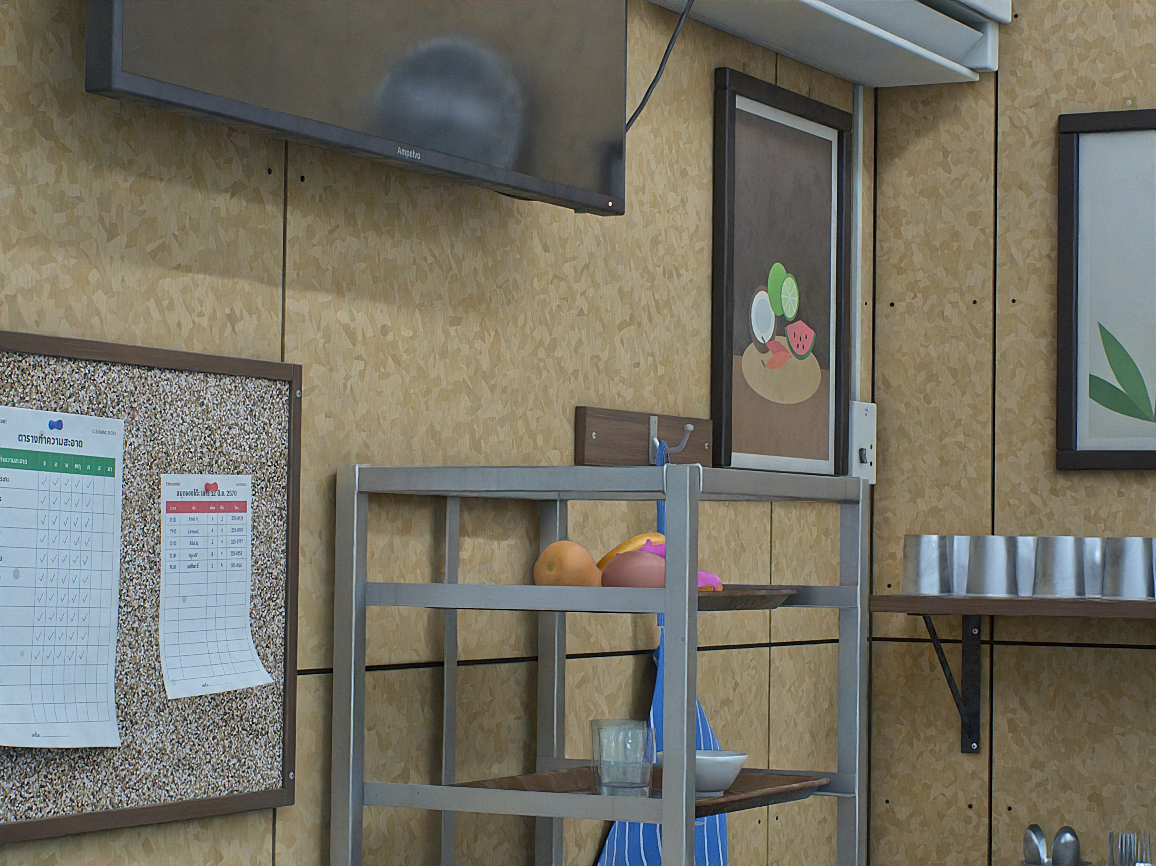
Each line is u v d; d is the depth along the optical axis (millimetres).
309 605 2888
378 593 2910
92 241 2573
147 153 2648
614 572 2876
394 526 3036
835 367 4104
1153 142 4065
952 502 4193
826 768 4092
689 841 2722
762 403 3874
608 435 3449
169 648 2650
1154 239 4058
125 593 2592
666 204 3633
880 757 4229
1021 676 4133
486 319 3216
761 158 3875
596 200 3186
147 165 2648
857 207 4187
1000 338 4169
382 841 3011
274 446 2810
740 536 3831
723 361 3738
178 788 2664
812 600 3135
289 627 2823
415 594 2890
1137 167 4074
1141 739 4047
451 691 3105
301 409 2844
